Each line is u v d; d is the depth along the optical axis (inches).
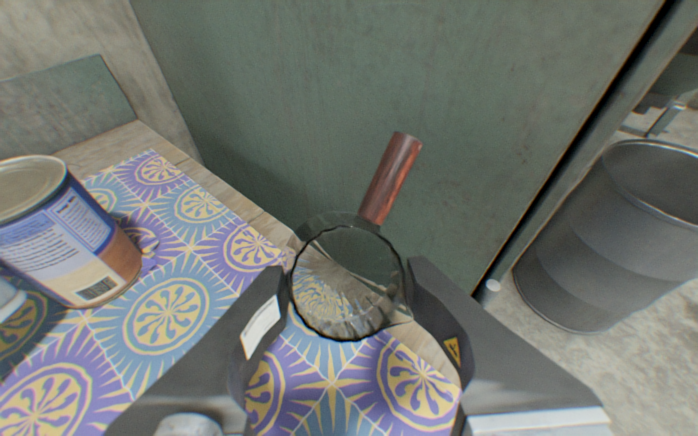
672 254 28.84
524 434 3.30
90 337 9.73
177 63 15.97
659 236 28.43
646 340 42.42
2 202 7.77
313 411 8.36
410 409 8.39
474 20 6.01
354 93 9.18
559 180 7.44
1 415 8.29
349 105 9.61
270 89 11.89
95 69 16.19
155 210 13.58
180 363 4.12
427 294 5.23
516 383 3.69
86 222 8.96
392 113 8.69
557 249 38.67
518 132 6.72
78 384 8.81
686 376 39.29
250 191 20.25
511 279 49.04
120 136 17.68
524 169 7.13
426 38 6.82
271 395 8.62
